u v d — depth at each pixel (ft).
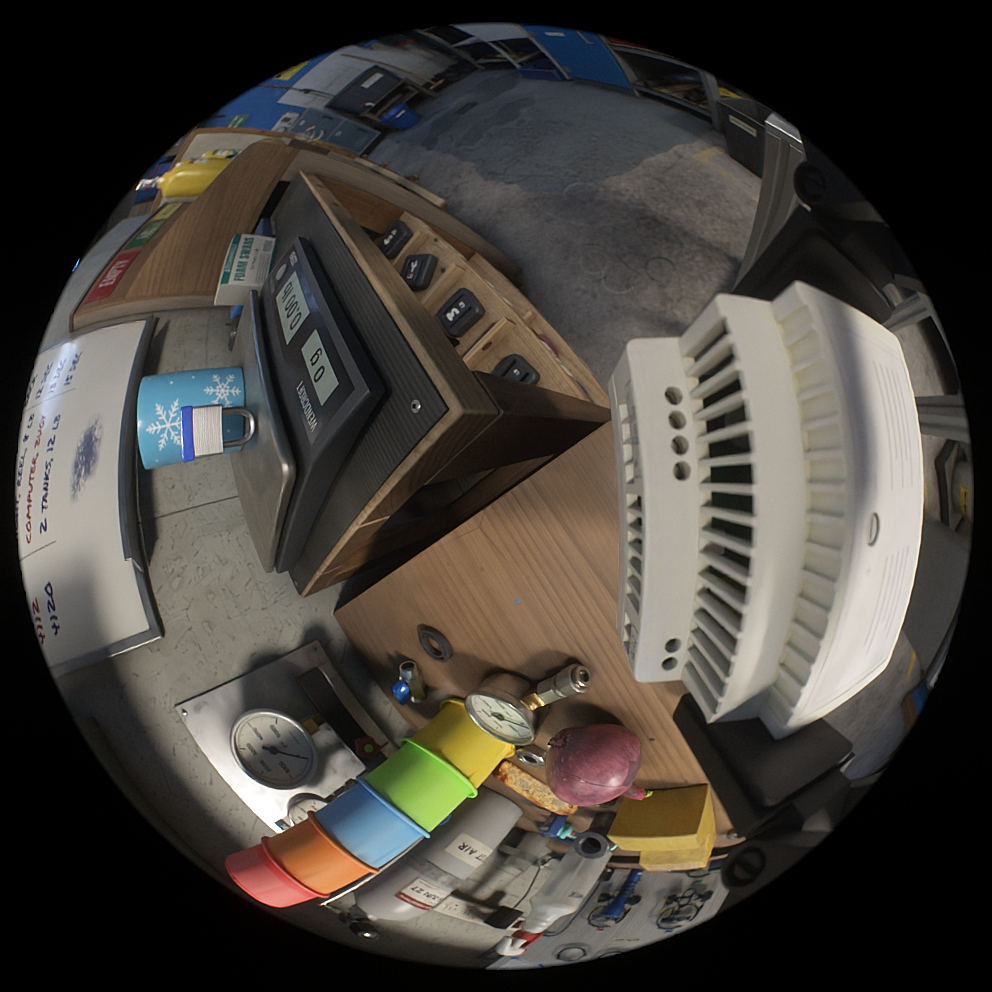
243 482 0.854
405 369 0.502
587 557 0.531
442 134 2.884
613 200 2.250
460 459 0.695
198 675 0.652
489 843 0.703
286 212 0.816
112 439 0.580
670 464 0.168
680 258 2.156
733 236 1.652
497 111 2.141
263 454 0.614
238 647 0.879
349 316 0.572
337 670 1.173
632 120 1.307
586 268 2.786
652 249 2.289
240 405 0.681
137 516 0.684
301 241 0.603
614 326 2.842
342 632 1.306
